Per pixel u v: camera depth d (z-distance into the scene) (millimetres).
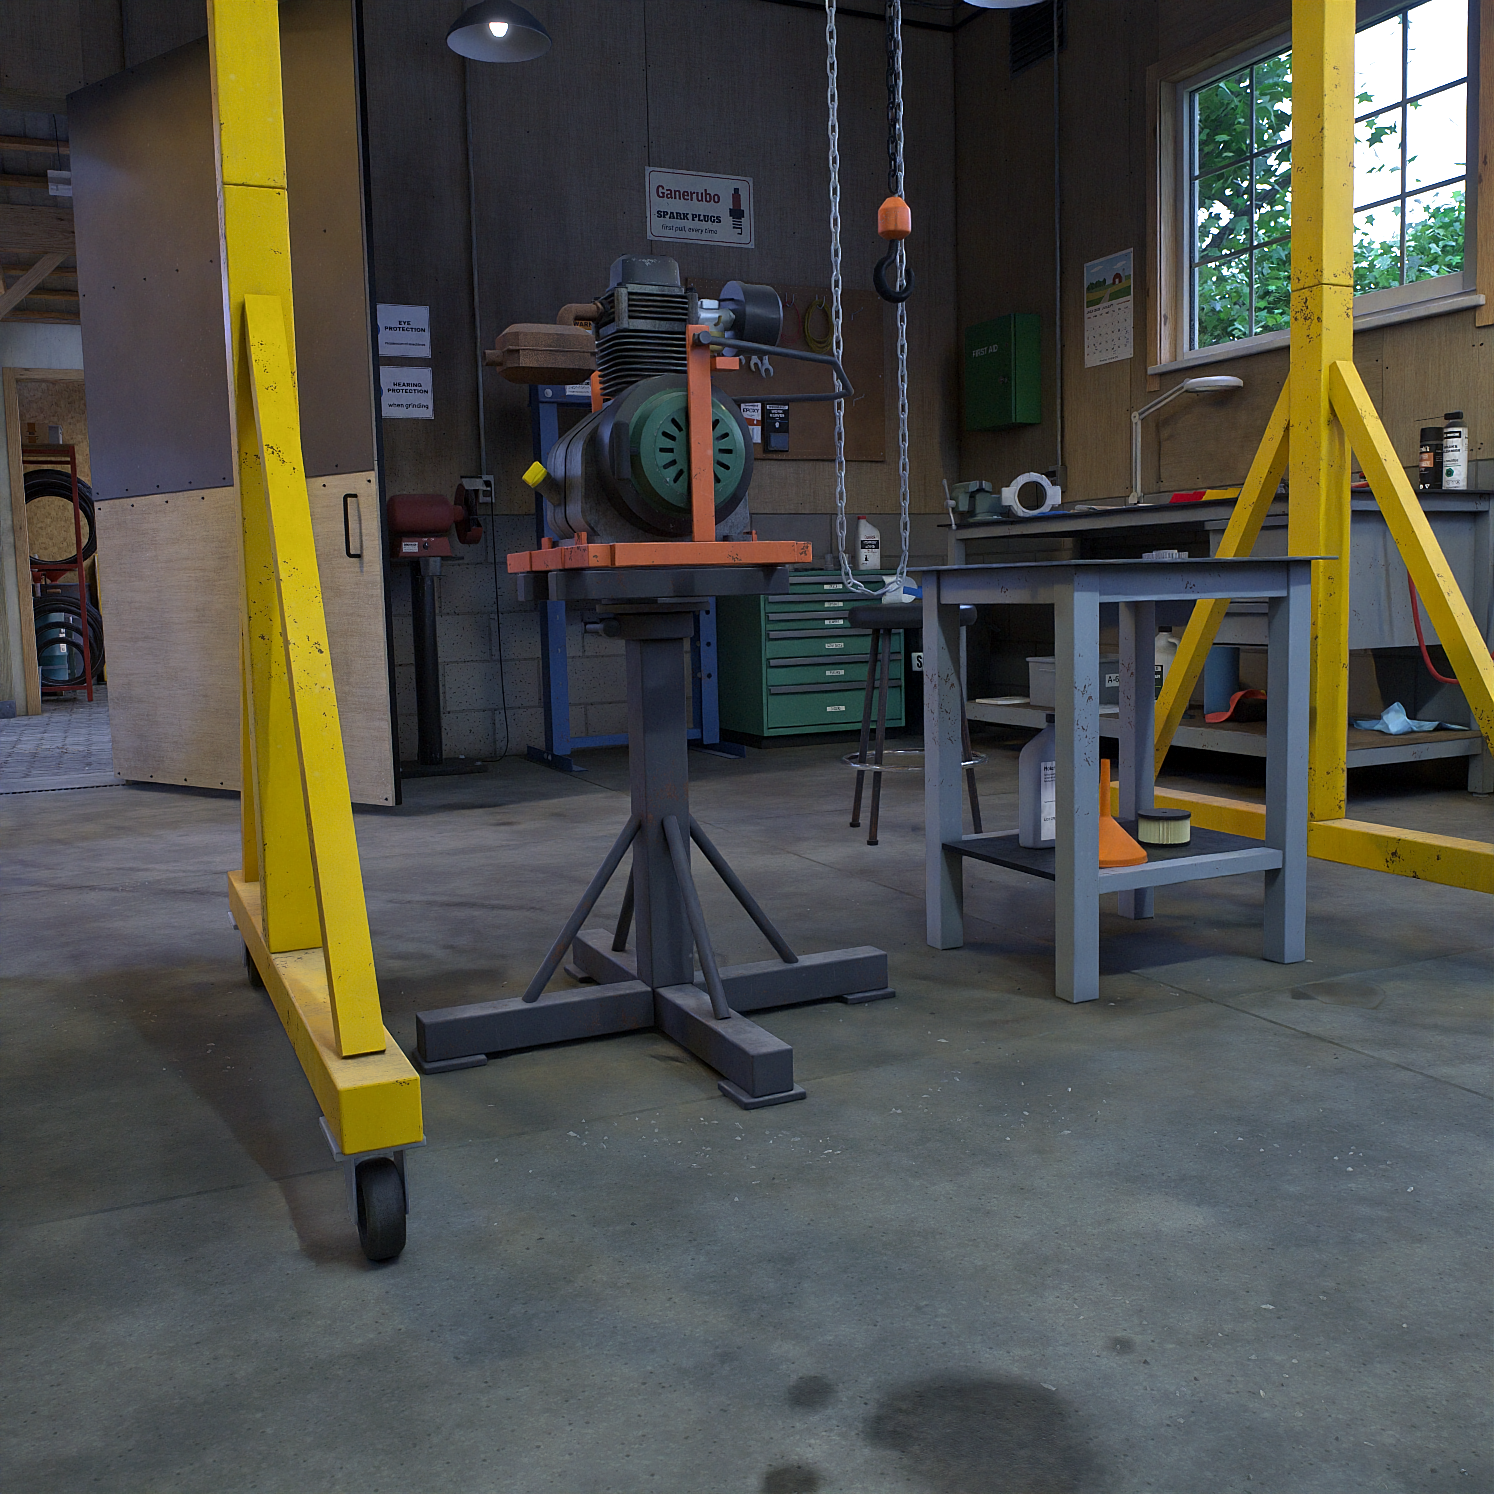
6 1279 1402
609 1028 2111
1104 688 5189
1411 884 3023
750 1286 1358
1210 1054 1983
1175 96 5313
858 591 2309
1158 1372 1188
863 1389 1177
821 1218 1501
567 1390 1186
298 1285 1380
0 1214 1555
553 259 5778
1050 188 5921
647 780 2097
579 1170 1643
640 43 5852
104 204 4835
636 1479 1063
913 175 6447
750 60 6064
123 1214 1550
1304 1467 1053
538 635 5891
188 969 2590
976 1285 1347
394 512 5242
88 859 3742
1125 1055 1990
